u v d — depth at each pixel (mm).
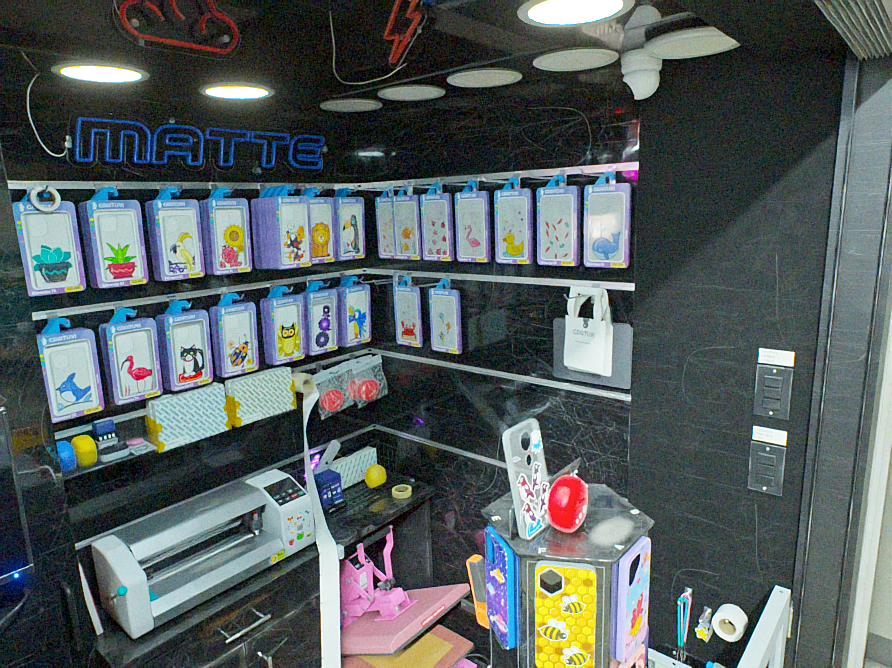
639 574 802
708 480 1435
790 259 1237
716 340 1362
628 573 770
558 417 1678
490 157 1664
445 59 1399
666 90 1332
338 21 1600
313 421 1987
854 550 1242
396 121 1863
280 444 1896
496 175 1674
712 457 1418
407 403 2070
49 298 1362
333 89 1646
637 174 1408
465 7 964
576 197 1485
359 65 1580
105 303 1454
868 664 2347
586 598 761
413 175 1859
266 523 1677
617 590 780
